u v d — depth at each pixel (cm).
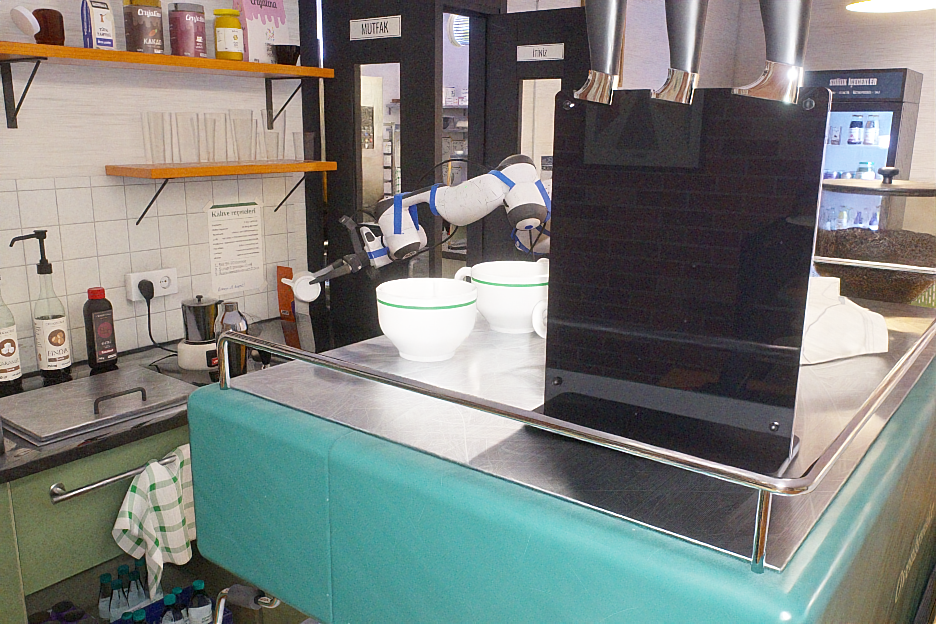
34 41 208.2
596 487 45.0
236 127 261.2
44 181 214.6
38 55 186.7
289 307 275.7
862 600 45.4
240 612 226.9
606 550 40.1
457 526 45.9
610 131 50.0
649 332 51.1
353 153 282.8
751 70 597.5
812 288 77.9
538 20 343.0
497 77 360.7
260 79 265.9
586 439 41.5
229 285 267.1
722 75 587.9
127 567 236.1
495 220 375.4
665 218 49.1
